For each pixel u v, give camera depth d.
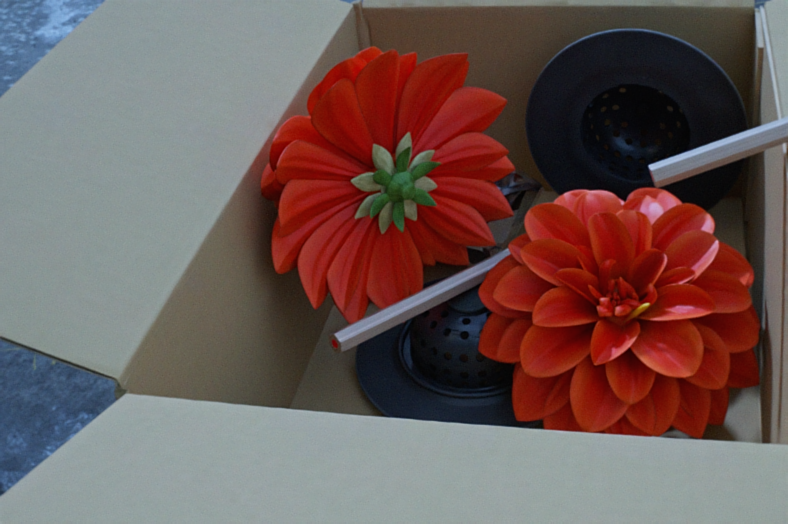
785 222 0.374
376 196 0.432
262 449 0.276
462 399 0.449
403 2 0.537
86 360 0.318
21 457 0.463
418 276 0.471
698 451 0.267
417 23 0.540
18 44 0.877
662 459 0.264
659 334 0.405
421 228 0.467
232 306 0.401
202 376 0.376
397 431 0.285
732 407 0.438
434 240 0.473
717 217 0.545
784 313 0.365
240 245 0.406
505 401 0.447
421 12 0.536
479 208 0.472
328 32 0.509
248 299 0.416
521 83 0.548
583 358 0.401
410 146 0.423
